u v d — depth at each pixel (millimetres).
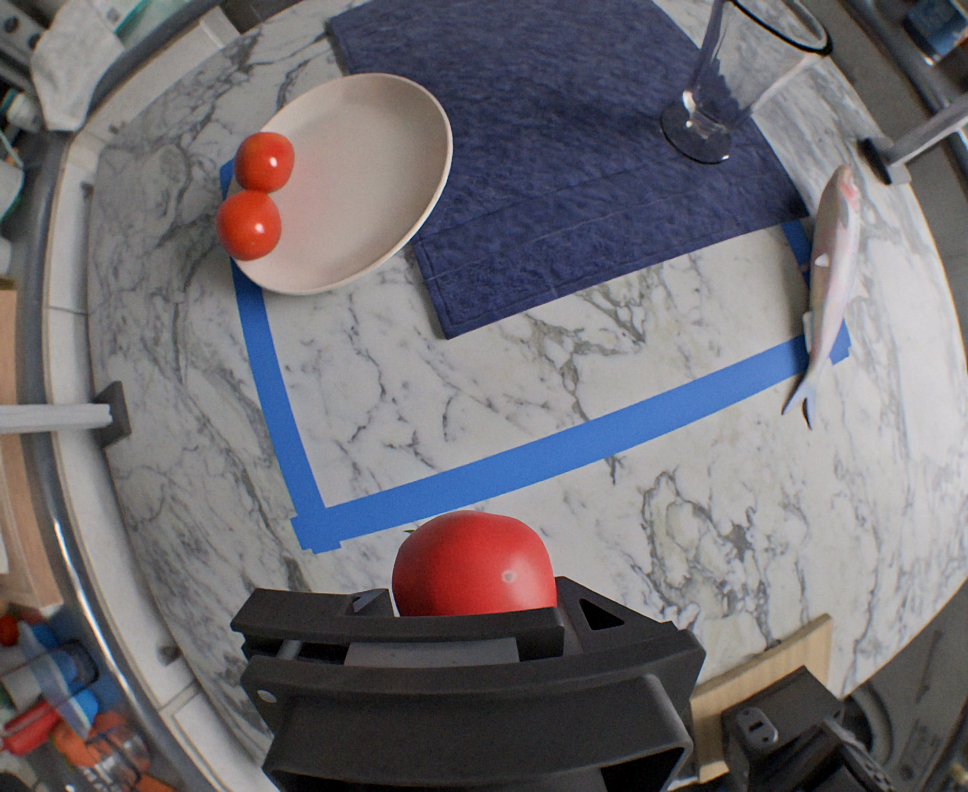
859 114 216
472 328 249
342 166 251
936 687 256
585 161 242
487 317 248
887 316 220
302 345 264
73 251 347
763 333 235
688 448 240
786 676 212
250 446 268
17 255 256
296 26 272
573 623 105
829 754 112
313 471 263
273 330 266
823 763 115
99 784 198
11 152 238
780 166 227
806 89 224
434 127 236
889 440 220
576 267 243
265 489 266
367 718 54
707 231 234
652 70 236
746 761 161
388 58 257
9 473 223
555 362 248
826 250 204
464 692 59
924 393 214
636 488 243
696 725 221
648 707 52
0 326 229
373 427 259
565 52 243
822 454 228
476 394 253
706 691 223
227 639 272
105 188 296
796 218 226
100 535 320
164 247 280
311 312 263
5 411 150
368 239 249
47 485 252
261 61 275
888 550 217
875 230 220
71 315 343
